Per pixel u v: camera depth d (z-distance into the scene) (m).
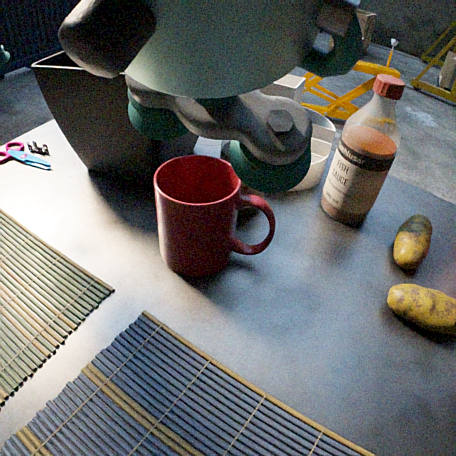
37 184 0.440
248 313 0.317
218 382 0.263
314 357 0.286
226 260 0.351
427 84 3.143
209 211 0.283
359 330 0.307
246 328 0.305
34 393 0.241
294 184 0.126
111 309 0.309
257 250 0.347
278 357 0.285
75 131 0.402
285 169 0.113
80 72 0.324
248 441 0.228
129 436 0.225
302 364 0.281
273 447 0.226
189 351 0.281
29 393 0.240
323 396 0.259
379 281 0.353
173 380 0.261
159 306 0.316
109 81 0.320
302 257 0.373
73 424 0.227
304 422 0.242
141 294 0.324
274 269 0.358
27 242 0.357
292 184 0.126
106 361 0.268
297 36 0.054
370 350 0.292
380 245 0.395
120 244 0.370
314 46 0.068
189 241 0.306
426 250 0.357
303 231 0.404
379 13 4.768
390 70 1.991
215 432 0.233
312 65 0.068
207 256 0.324
